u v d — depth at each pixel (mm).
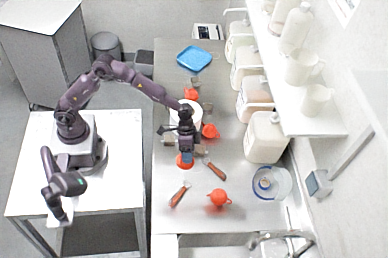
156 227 1272
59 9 2148
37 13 2100
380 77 619
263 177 1455
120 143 1530
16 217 1296
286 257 1233
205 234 1283
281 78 1163
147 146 2582
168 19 2834
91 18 2779
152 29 2907
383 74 625
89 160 1333
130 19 2811
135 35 2948
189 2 2715
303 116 1058
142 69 2876
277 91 1120
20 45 2138
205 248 1407
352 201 1009
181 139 1094
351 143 1014
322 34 1193
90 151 1287
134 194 1375
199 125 1549
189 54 1935
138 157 1490
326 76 1165
